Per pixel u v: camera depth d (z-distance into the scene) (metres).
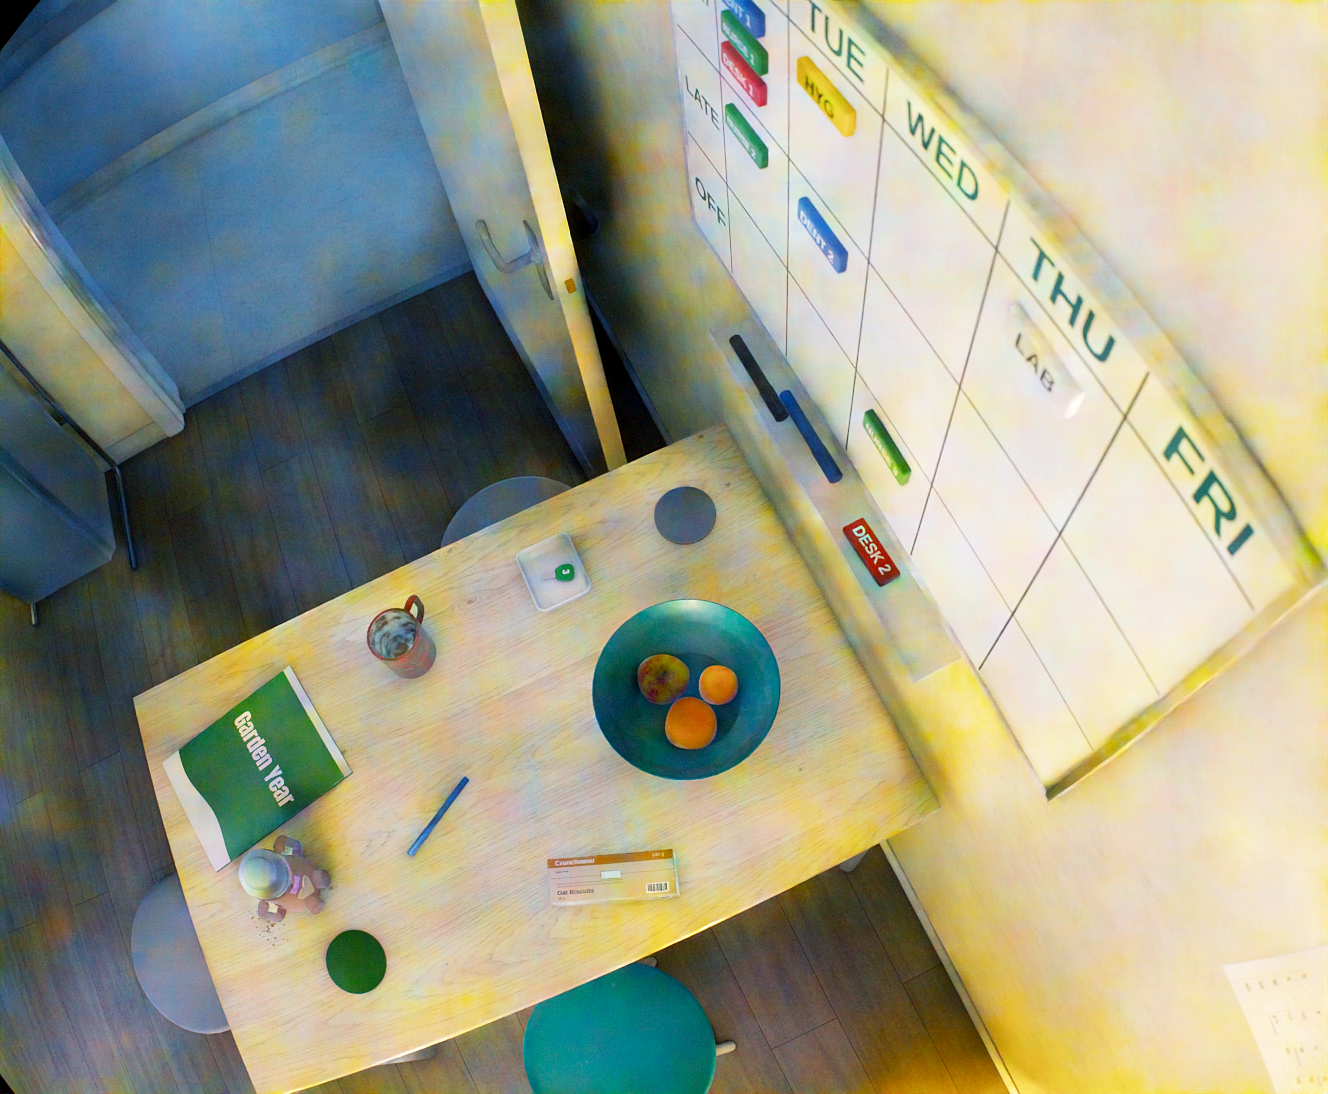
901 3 0.616
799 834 1.384
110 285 2.923
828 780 1.412
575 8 1.430
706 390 1.805
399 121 3.084
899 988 1.956
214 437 2.621
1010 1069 1.771
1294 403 0.447
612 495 1.616
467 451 2.535
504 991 1.319
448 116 1.675
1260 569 0.513
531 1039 1.552
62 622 2.427
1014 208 0.601
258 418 2.633
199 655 2.360
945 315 0.767
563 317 1.544
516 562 1.581
